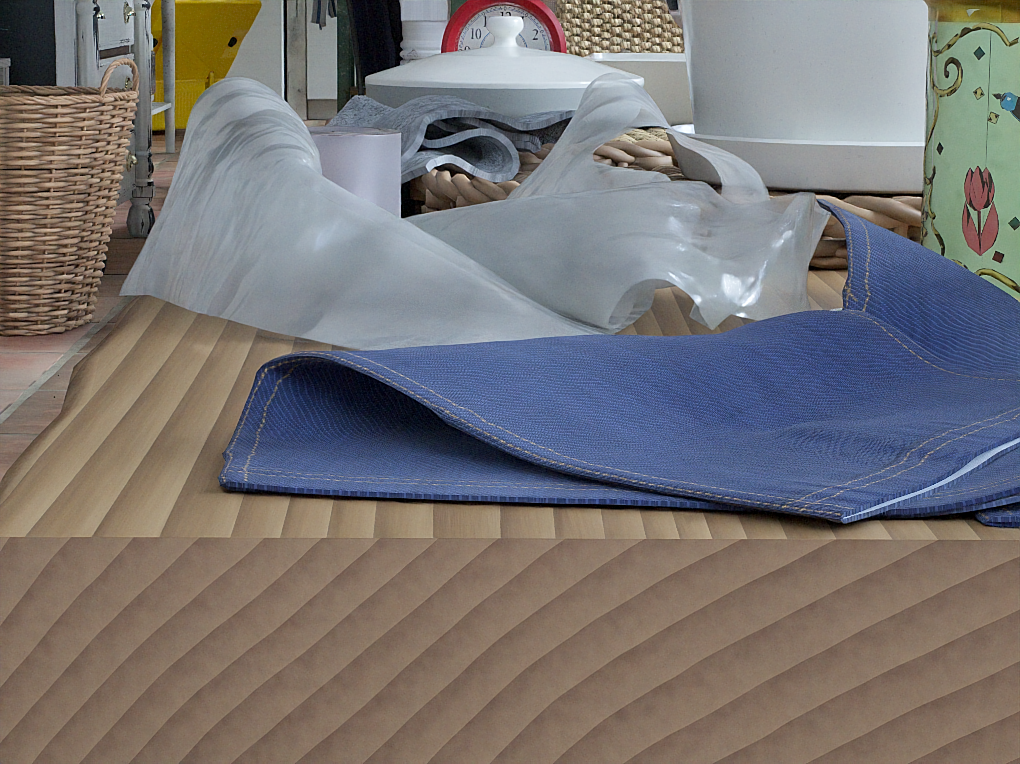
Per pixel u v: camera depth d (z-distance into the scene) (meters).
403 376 0.678
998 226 0.949
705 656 0.591
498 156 1.375
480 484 0.634
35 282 4.735
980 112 0.948
